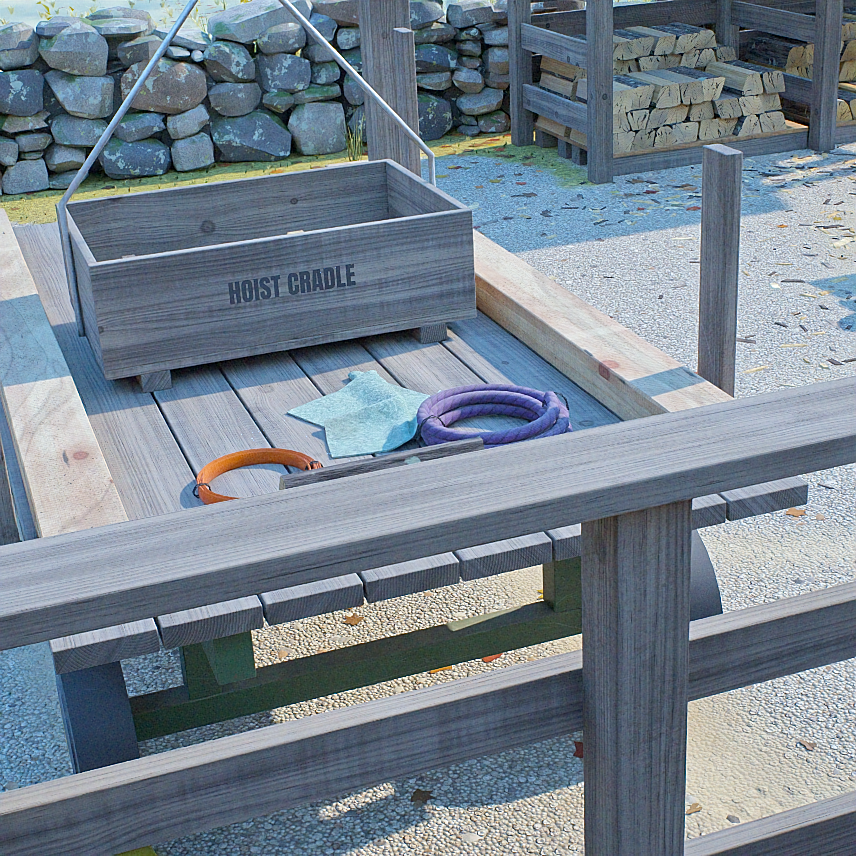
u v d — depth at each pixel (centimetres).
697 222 611.0
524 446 156.9
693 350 475.0
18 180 714.3
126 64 718.8
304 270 298.7
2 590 133.7
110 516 227.3
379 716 162.5
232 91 734.8
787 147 716.1
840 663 304.5
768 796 266.2
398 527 141.1
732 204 255.2
